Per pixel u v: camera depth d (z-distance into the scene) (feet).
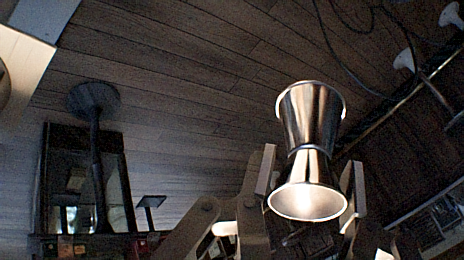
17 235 7.295
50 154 4.321
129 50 3.990
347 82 6.750
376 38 5.693
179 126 5.907
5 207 5.910
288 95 0.572
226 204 0.424
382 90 7.750
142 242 3.173
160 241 3.405
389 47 6.123
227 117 6.239
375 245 0.357
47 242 2.497
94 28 3.470
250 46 4.782
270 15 4.360
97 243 3.040
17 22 2.850
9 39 1.269
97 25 3.454
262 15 4.311
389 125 8.167
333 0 4.472
